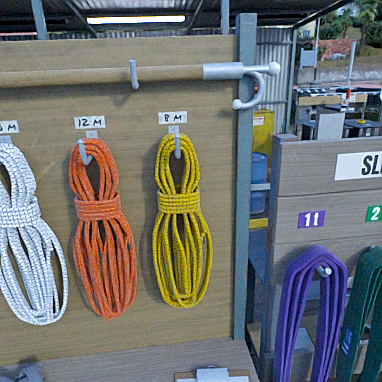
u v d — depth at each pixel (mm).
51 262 861
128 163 782
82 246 804
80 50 675
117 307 845
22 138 729
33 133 728
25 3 3441
